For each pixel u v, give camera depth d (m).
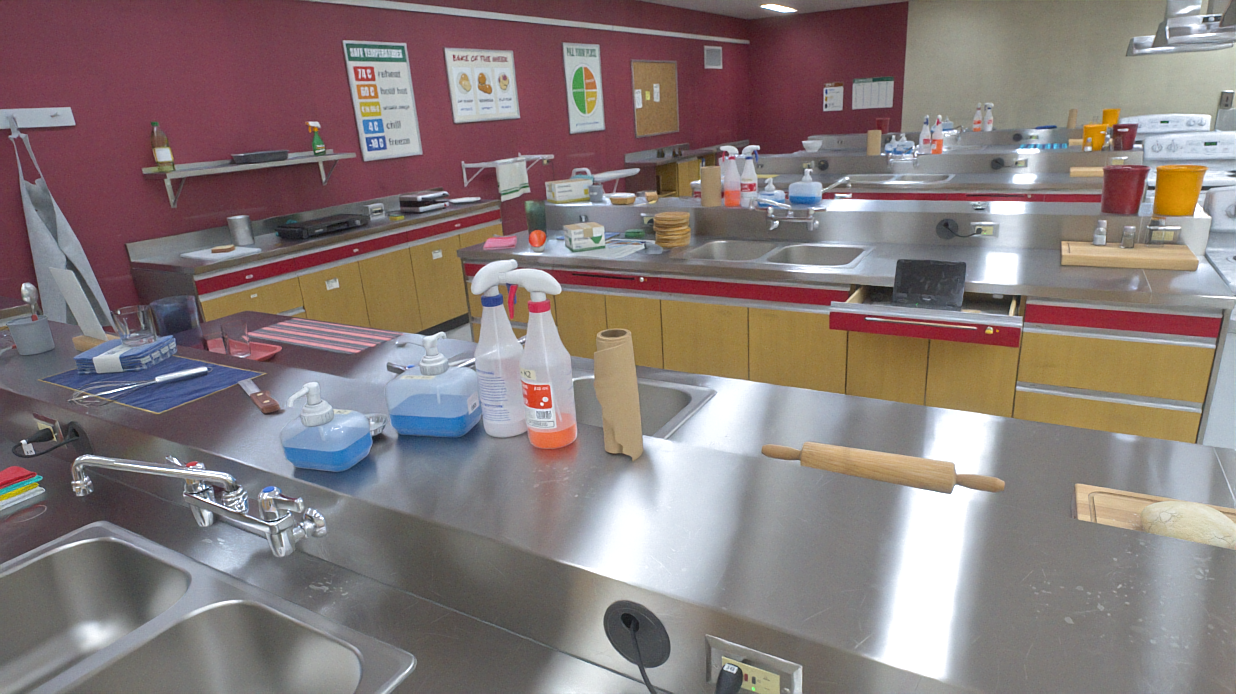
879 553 0.883
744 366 3.204
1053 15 9.559
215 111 4.408
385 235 4.878
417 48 5.722
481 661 0.952
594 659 0.933
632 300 3.388
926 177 5.734
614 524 0.978
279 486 1.187
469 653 0.967
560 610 0.935
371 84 5.366
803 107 11.501
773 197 3.576
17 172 3.598
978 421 1.536
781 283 3.013
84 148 3.835
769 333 3.094
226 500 1.127
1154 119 7.313
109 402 1.527
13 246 3.616
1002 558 0.860
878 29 10.629
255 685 1.133
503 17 6.510
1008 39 9.885
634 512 1.004
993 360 2.680
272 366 1.700
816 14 10.980
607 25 7.983
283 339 2.413
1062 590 0.800
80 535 1.307
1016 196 5.048
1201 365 2.367
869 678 0.732
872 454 1.293
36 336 1.901
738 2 9.314
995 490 1.212
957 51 10.224
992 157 5.574
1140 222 2.838
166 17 4.112
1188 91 9.125
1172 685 0.668
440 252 5.340
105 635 1.312
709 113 10.615
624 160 8.641
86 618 1.310
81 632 1.302
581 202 4.223
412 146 5.772
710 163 10.003
